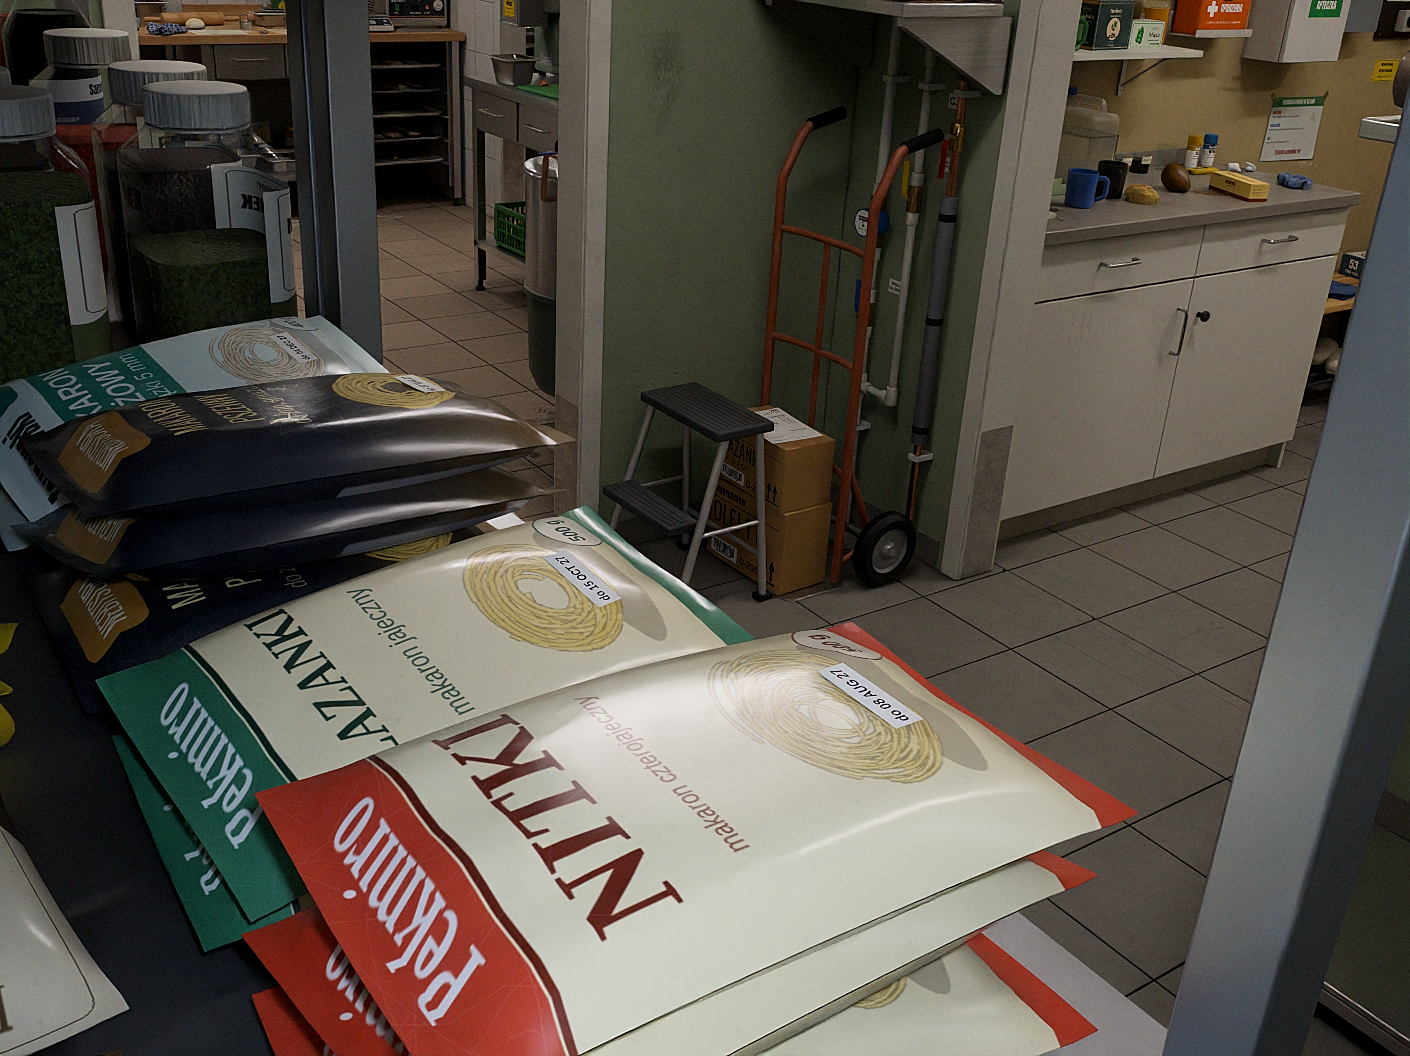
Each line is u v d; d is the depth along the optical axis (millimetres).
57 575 686
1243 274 3990
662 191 3393
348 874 386
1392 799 2738
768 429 3313
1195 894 2545
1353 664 361
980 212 3344
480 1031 330
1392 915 2390
